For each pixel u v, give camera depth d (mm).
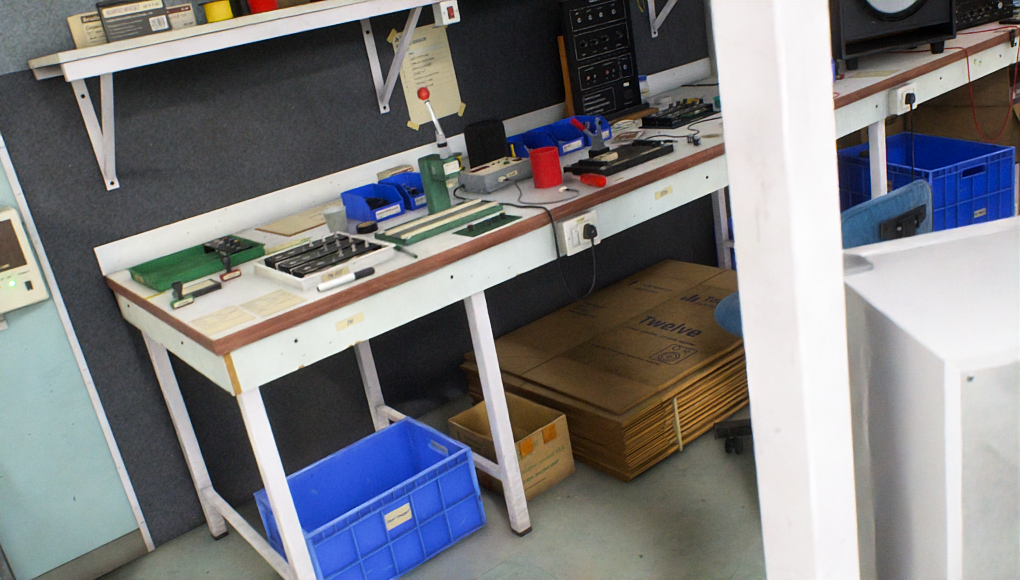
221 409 2769
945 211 3432
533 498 2584
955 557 1209
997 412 1137
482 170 2580
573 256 3516
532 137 2882
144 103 2483
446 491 2395
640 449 2572
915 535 1305
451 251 2090
